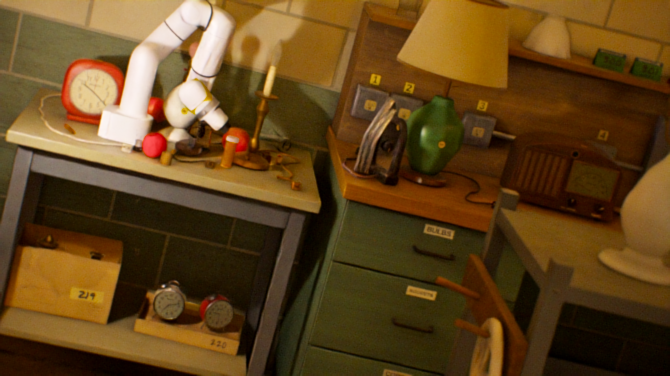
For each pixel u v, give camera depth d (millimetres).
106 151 3777
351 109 4207
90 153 3755
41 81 4360
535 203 4052
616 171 4023
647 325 4709
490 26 3785
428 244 3810
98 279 4070
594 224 4026
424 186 3928
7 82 4352
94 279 4069
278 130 4449
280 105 4428
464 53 3766
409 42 3869
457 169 4283
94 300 4086
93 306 4092
